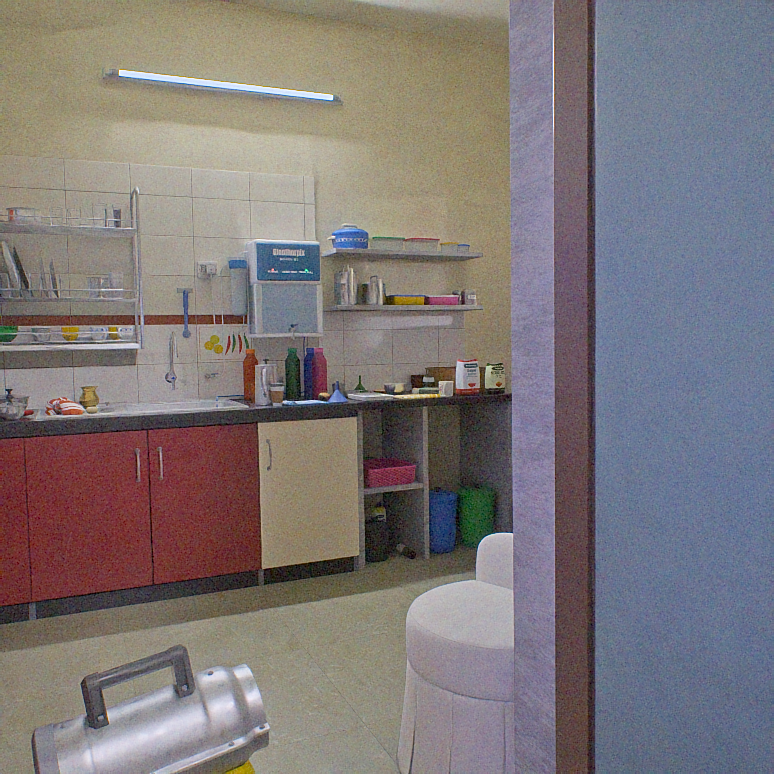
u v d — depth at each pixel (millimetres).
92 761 1549
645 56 813
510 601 1975
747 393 704
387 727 2205
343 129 4126
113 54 3639
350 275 3983
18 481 3046
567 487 1034
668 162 787
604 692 925
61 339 3607
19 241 3513
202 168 3835
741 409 711
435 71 4329
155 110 3730
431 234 4374
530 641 1419
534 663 1409
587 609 993
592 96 952
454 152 4406
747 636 715
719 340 733
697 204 752
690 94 755
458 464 4527
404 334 4330
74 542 3143
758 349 690
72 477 3126
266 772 1987
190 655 2735
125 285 3710
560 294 1030
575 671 1035
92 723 1601
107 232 3540
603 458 908
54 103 3548
